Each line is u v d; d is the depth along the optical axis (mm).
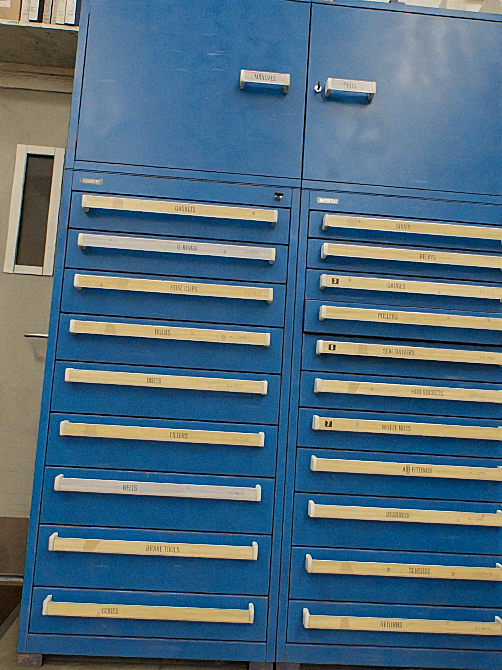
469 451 1765
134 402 1716
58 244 1749
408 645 1695
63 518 1670
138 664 1678
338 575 1703
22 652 1625
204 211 1747
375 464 1702
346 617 1652
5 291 2429
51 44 2366
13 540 2328
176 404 1723
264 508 1709
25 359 2406
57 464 1684
